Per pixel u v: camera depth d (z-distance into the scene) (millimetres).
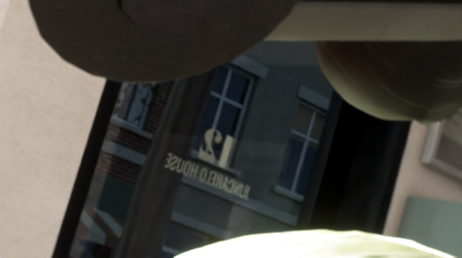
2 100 2562
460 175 3474
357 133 3454
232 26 98
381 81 161
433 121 176
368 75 162
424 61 157
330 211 3402
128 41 97
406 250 217
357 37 106
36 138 2620
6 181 2579
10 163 2583
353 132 3443
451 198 3505
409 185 3385
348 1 100
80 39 95
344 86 167
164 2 94
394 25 105
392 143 3346
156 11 94
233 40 100
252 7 97
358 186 3392
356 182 3402
